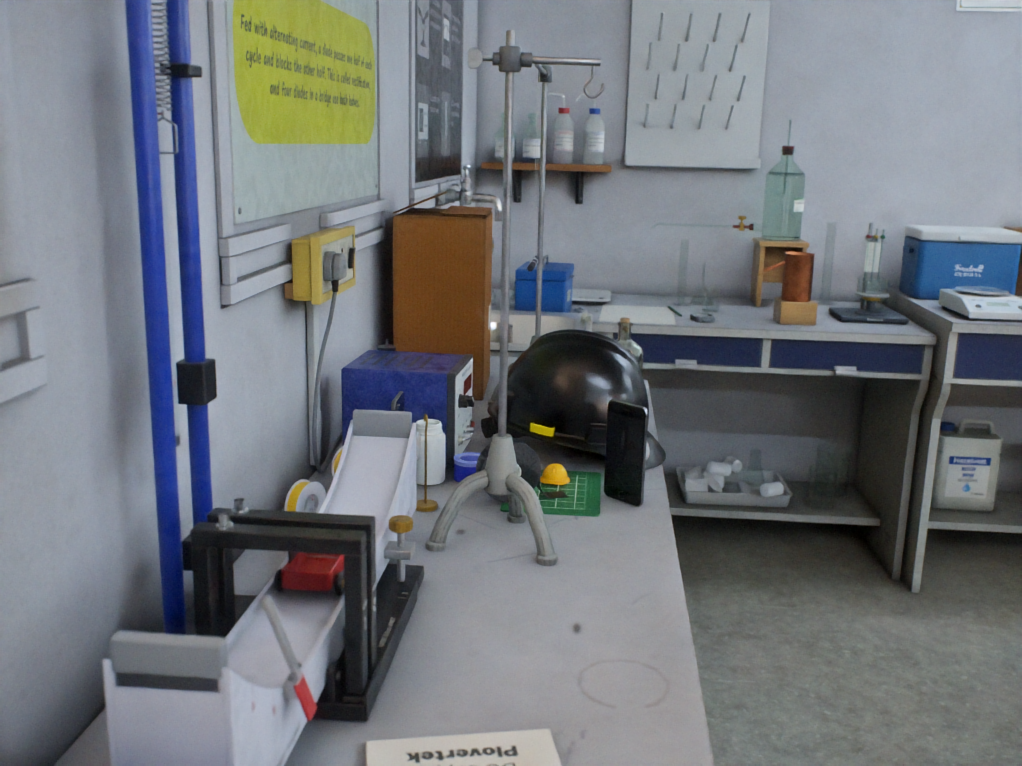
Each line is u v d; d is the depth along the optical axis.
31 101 0.740
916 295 3.013
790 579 2.931
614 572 1.159
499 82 3.223
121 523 0.910
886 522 3.026
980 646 2.562
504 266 1.155
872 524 3.096
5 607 0.734
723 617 2.684
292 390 1.405
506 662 0.953
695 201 3.258
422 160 2.300
